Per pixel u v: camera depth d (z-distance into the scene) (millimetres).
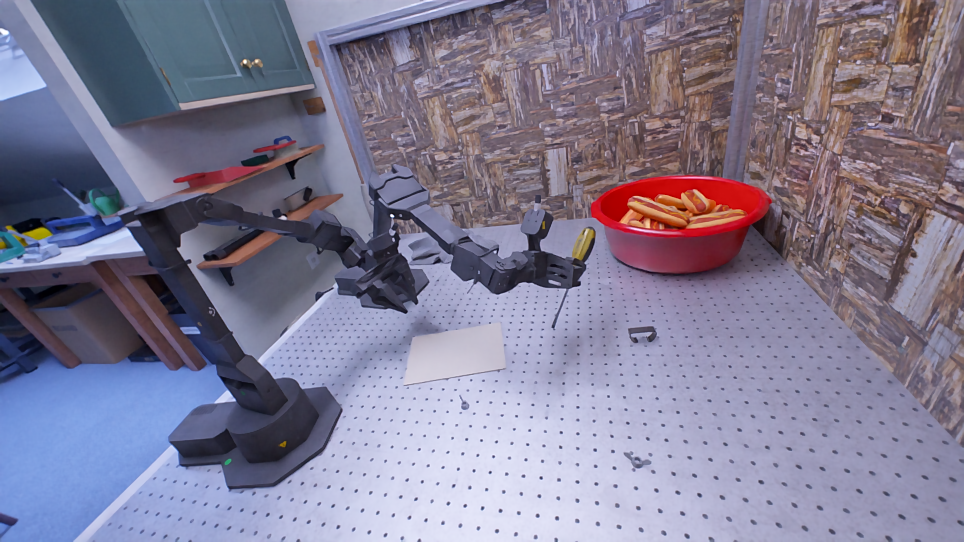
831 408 535
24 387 2548
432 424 645
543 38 1034
